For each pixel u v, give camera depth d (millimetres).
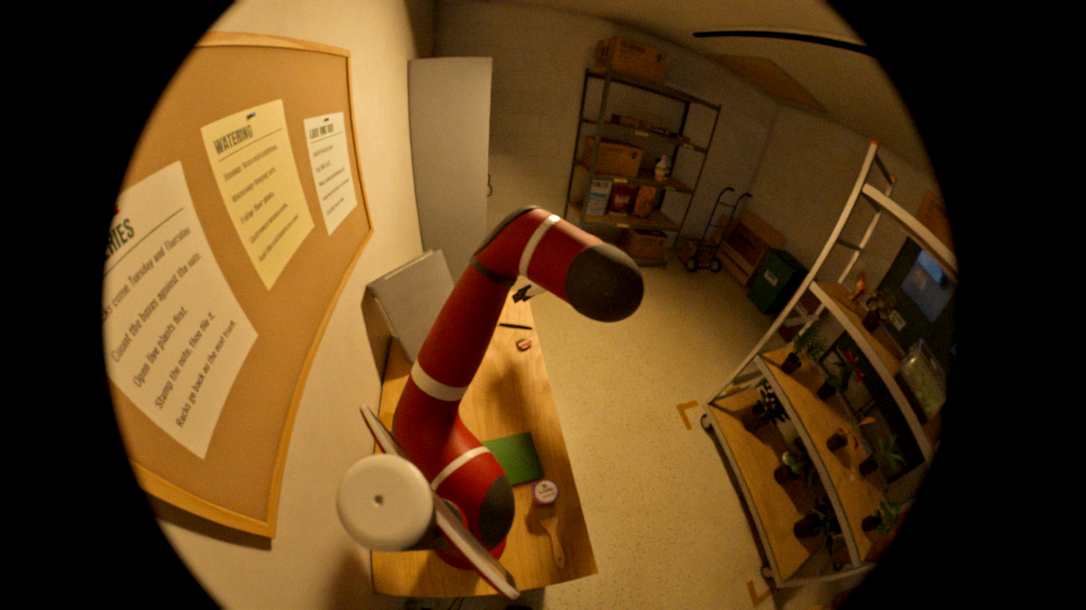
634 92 2032
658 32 1487
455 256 1907
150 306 102
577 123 2222
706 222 3247
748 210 3016
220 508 137
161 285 118
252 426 252
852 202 554
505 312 1200
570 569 520
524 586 481
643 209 2619
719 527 1085
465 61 1056
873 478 543
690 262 3010
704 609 729
